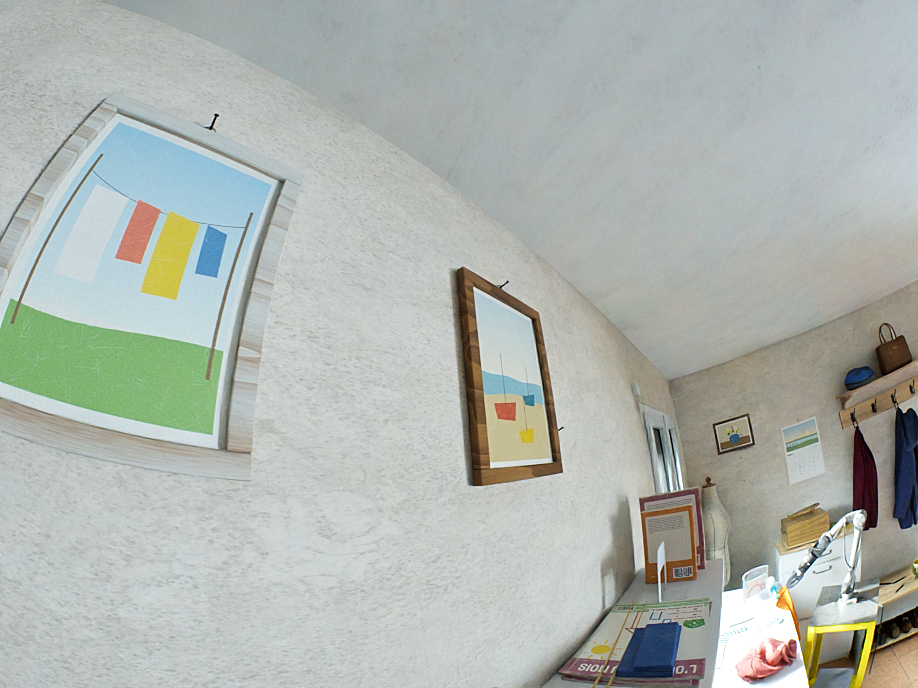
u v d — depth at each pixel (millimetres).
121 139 153
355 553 237
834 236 631
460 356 429
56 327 109
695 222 664
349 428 279
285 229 269
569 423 618
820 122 312
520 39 319
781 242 704
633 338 1370
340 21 272
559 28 299
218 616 137
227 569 159
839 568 820
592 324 959
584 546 525
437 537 305
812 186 475
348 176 375
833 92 237
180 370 179
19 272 85
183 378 179
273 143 297
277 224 263
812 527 1089
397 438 314
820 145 361
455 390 401
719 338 1489
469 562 322
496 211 643
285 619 171
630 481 834
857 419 1139
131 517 124
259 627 154
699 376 2129
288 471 224
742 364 1903
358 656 193
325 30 279
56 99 92
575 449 605
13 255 78
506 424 446
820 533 1032
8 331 76
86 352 126
